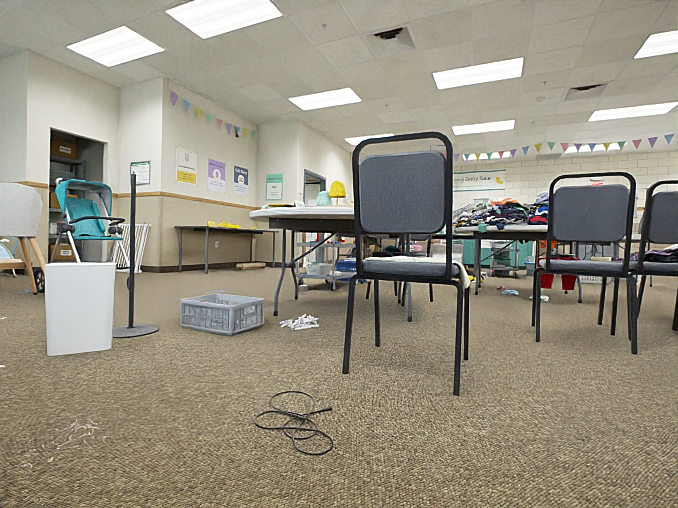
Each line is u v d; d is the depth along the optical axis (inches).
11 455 32.78
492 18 147.81
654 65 182.11
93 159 235.66
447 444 36.38
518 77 198.30
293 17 150.44
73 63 195.11
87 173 238.41
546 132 291.40
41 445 34.46
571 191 72.62
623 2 136.33
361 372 56.11
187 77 208.54
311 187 504.06
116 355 61.31
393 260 55.58
